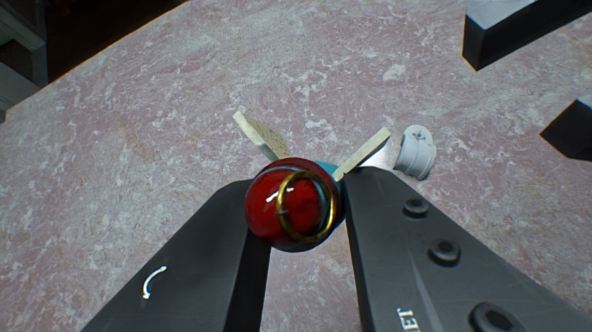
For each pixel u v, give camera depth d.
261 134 0.095
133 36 0.592
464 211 0.319
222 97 0.463
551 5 0.077
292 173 0.059
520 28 0.083
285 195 0.058
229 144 0.423
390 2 0.491
